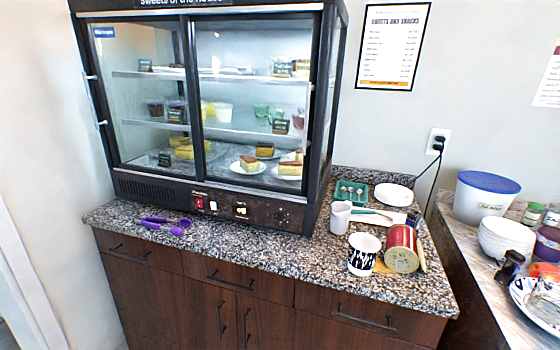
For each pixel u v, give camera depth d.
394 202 1.031
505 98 0.991
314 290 0.751
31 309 0.953
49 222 0.982
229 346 0.987
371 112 1.155
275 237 0.854
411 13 0.978
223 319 0.936
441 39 0.984
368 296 0.675
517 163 1.057
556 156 1.009
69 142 1.010
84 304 1.171
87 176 1.099
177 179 0.908
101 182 1.166
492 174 1.047
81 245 1.117
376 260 0.764
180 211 0.987
